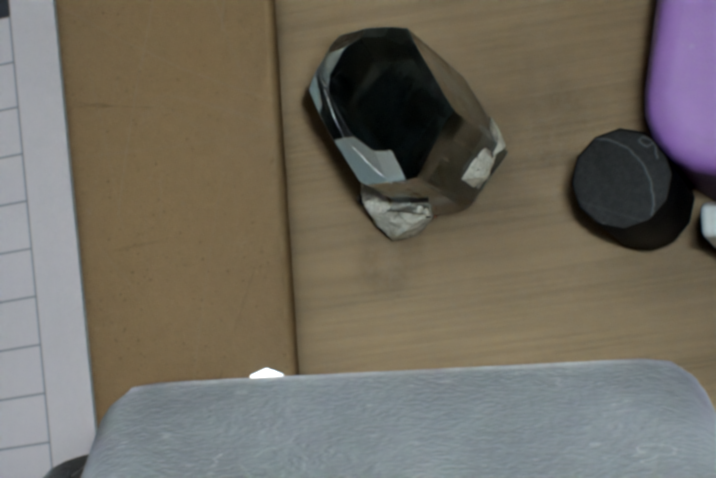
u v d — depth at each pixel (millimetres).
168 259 375
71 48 387
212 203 374
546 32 364
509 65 366
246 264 371
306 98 376
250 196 372
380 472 95
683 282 352
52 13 387
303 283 372
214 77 377
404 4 373
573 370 107
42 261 381
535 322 358
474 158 345
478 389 105
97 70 384
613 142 326
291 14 379
